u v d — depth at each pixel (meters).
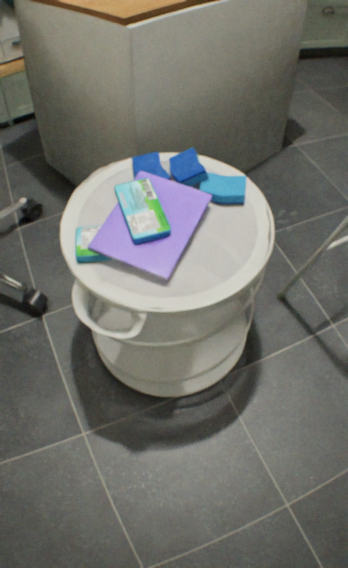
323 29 2.131
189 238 0.863
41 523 0.950
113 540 0.938
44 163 1.702
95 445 1.080
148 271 0.813
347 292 1.362
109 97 1.065
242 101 1.328
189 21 0.929
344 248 1.466
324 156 1.755
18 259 1.418
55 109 1.343
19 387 1.163
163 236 0.847
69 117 1.304
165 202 0.895
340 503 0.989
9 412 1.119
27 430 1.093
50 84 1.258
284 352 1.241
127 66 0.925
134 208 0.860
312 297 1.349
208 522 0.971
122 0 0.899
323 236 1.494
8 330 1.265
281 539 0.941
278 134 1.656
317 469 1.046
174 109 1.126
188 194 0.911
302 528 0.956
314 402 1.154
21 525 0.941
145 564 0.905
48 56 1.154
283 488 1.020
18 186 1.625
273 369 1.211
